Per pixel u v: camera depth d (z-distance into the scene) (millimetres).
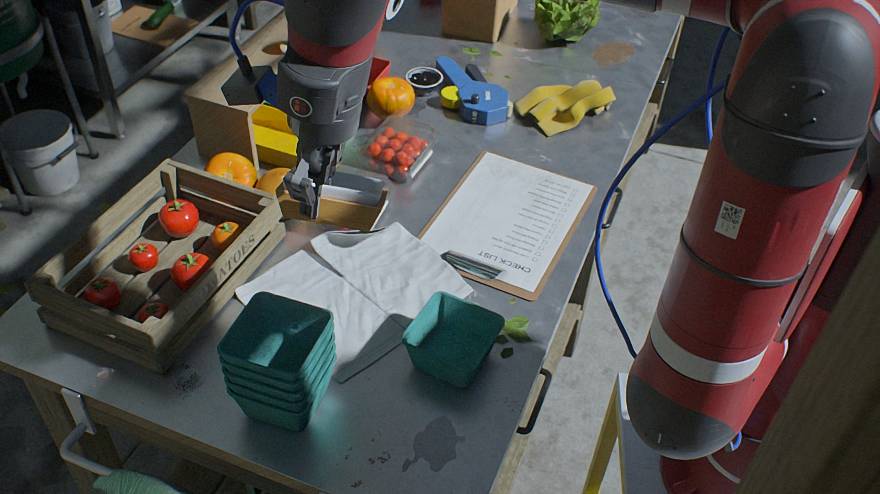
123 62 2996
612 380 2274
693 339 739
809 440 365
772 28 599
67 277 1282
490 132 1600
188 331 1171
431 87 1661
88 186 2794
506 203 1440
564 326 2120
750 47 615
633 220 2764
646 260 2626
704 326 723
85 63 2982
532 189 1471
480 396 1145
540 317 1256
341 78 758
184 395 1129
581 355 2335
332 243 1347
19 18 2399
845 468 339
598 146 1579
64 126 2761
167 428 1095
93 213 2697
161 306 1189
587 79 1752
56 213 2691
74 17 2865
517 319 1249
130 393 1129
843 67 570
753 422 1020
